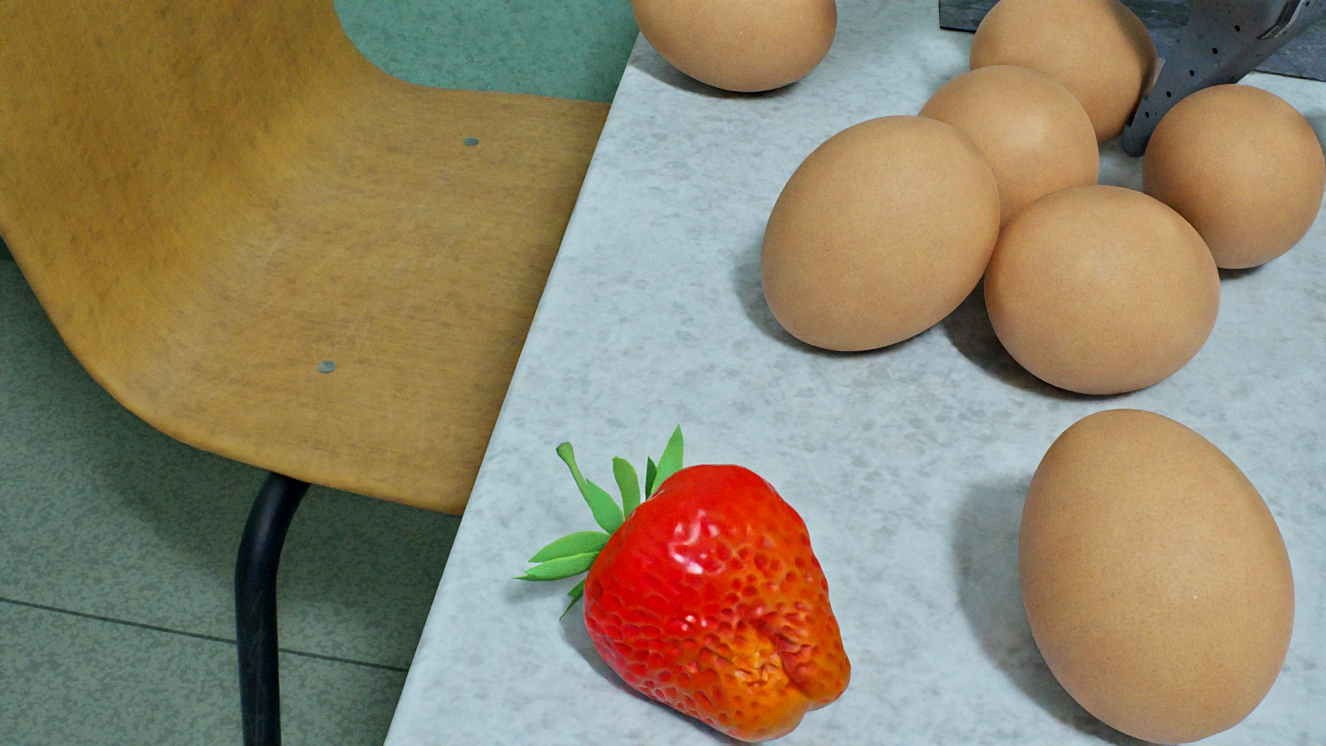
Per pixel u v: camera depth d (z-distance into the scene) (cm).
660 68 43.2
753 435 30.8
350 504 135.0
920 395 32.1
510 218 90.1
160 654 119.7
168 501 133.8
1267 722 25.3
